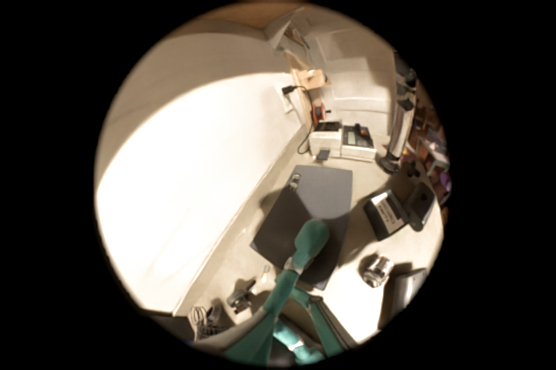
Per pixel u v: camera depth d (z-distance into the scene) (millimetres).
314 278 105
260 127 234
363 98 453
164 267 84
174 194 114
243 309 80
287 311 84
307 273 115
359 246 111
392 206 86
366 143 187
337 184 197
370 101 425
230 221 204
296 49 279
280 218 205
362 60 214
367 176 180
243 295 106
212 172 165
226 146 177
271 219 212
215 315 73
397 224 71
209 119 137
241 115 185
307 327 52
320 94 614
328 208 174
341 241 125
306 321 62
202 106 119
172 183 110
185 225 131
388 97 286
